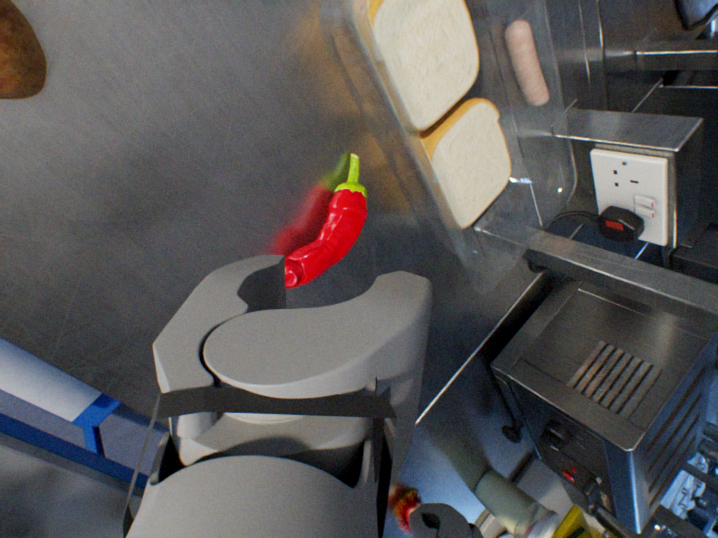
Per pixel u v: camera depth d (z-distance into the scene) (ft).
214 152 1.101
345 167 1.348
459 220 1.475
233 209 1.181
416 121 1.225
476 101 1.340
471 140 1.381
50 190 0.927
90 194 0.973
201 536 0.281
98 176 0.970
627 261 1.441
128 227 1.042
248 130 1.133
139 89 0.961
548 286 2.381
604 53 1.957
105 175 0.978
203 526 0.287
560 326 2.148
